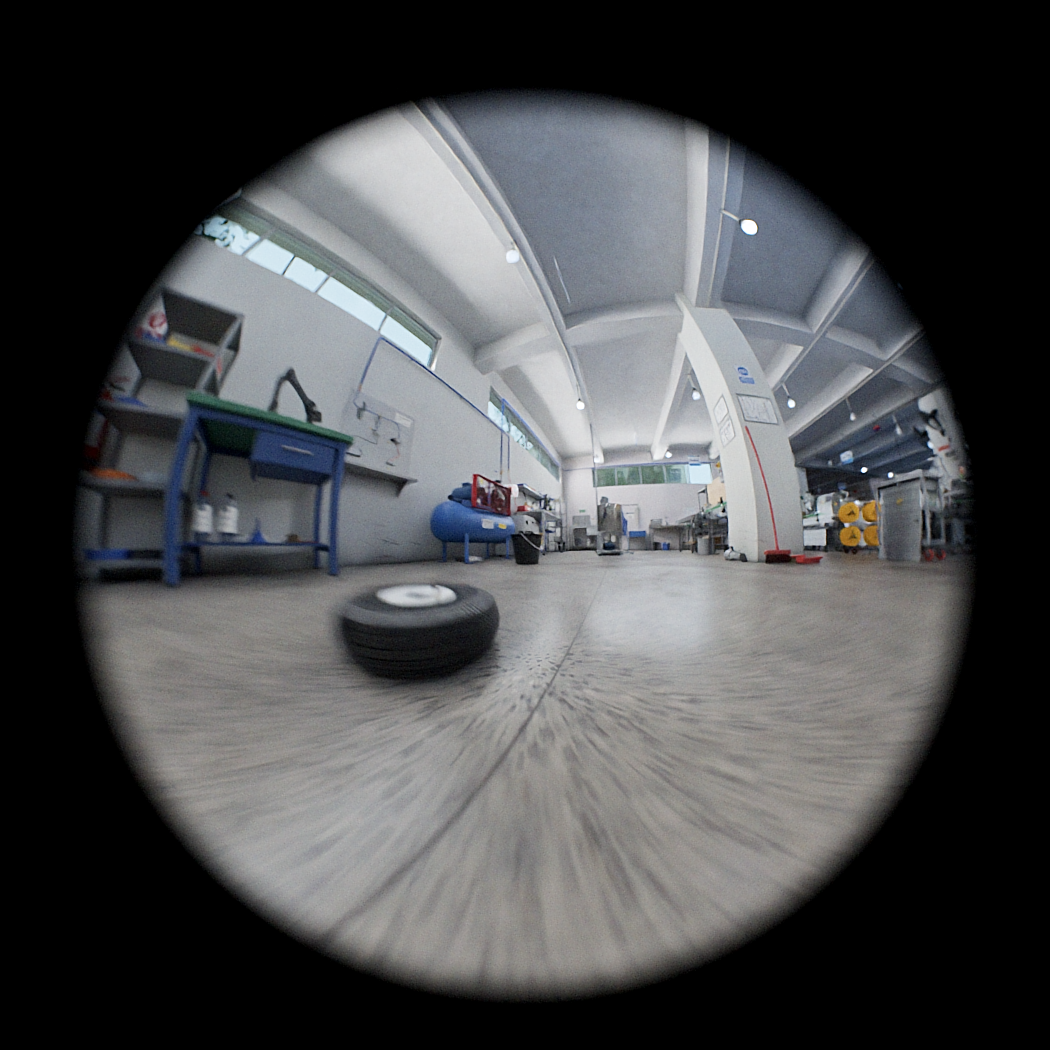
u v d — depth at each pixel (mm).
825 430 1909
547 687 203
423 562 1988
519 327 2306
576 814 62
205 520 295
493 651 290
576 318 1961
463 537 1958
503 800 74
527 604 555
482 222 658
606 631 350
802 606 244
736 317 991
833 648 89
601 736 126
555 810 67
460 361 2441
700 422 4147
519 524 3081
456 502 1911
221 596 243
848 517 891
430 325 1799
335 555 878
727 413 1351
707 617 342
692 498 5840
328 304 680
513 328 2324
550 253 1079
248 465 614
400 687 181
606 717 147
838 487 3556
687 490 5909
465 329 2265
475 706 169
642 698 164
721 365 1188
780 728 60
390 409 1601
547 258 1151
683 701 143
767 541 1146
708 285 790
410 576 1019
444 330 2033
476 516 2041
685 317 1336
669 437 4643
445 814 59
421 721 138
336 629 197
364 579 845
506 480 3816
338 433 811
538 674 229
